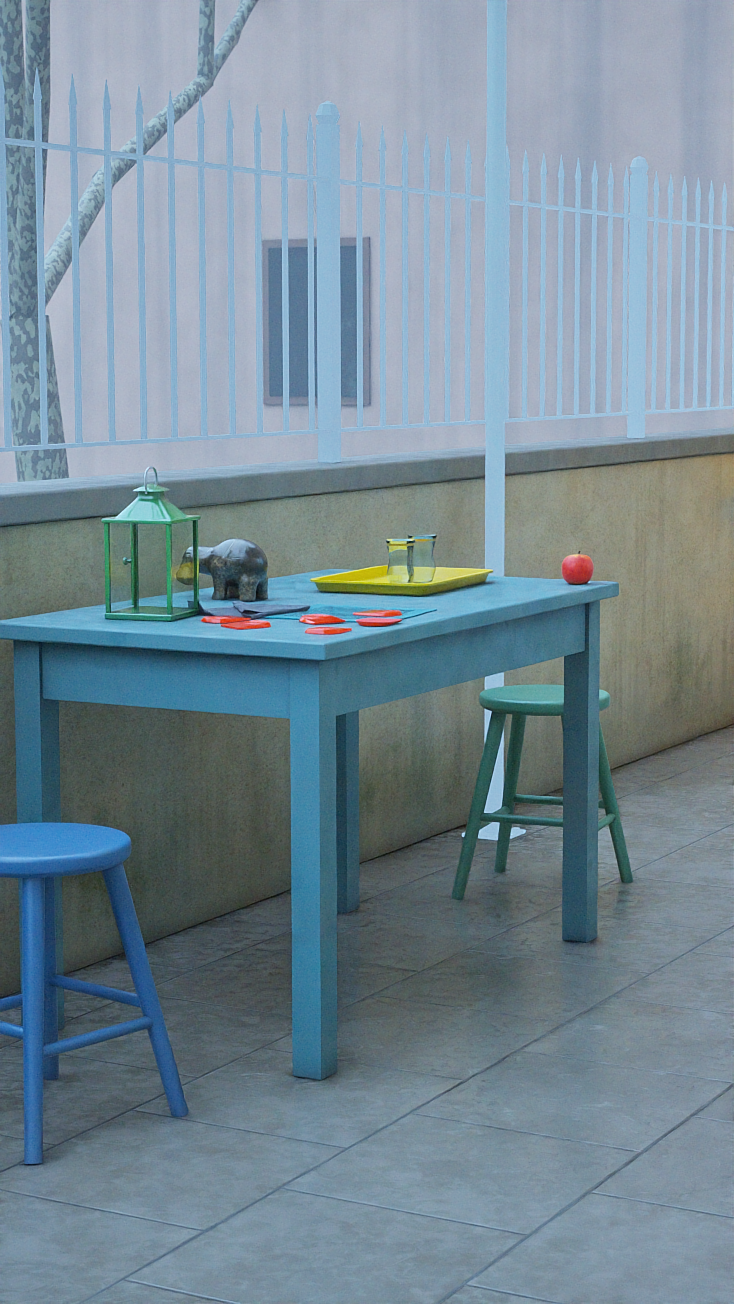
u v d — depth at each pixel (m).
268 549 5.331
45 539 4.619
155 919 5.024
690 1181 3.563
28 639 4.218
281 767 5.434
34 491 4.557
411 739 5.972
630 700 7.171
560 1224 3.389
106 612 4.287
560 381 6.841
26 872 3.671
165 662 4.129
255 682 4.045
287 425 5.555
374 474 5.690
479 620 4.413
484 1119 3.853
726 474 7.755
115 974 4.760
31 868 3.671
